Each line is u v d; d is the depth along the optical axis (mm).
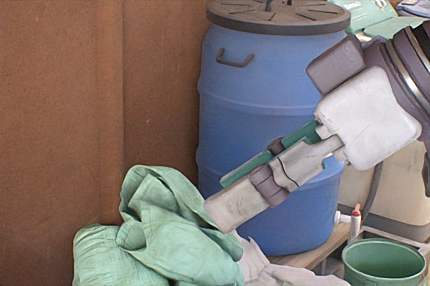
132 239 1060
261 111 2235
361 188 3152
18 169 2014
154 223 1031
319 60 503
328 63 501
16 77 1934
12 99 1941
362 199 3166
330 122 492
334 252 2700
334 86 505
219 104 2295
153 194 1120
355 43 499
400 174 3030
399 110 480
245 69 2220
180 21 2420
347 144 493
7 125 1947
